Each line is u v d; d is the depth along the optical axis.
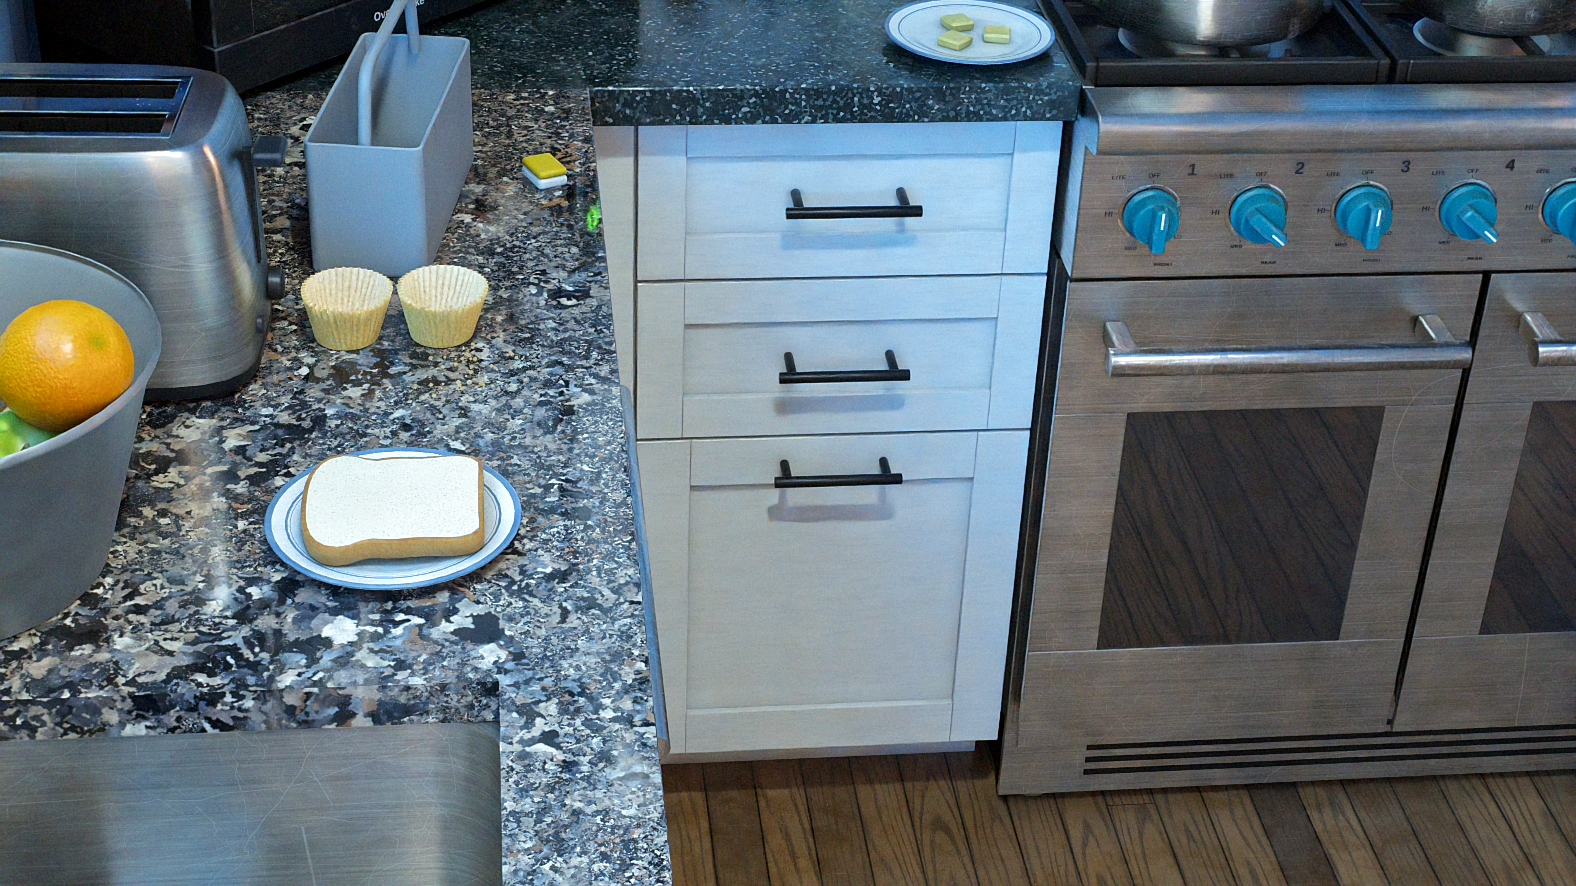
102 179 1.565
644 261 2.295
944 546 2.523
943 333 2.385
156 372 1.639
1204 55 2.341
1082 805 2.738
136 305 1.484
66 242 1.583
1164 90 2.217
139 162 1.565
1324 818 2.735
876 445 2.437
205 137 1.588
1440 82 2.318
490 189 1.968
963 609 2.560
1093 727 2.602
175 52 2.075
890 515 2.494
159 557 1.502
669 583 2.498
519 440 1.637
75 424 1.368
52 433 1.382
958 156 2.283
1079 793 2.756
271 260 1.847
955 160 2.285
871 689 2.613
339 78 1.876
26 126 1.614
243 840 1.450
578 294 1.819
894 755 2.802
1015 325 2.380
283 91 2.120
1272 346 2.294
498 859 1.445
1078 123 2.237
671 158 2.241
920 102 2.198
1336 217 2.277
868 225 2.311
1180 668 2.572
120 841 1.439
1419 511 2.498
